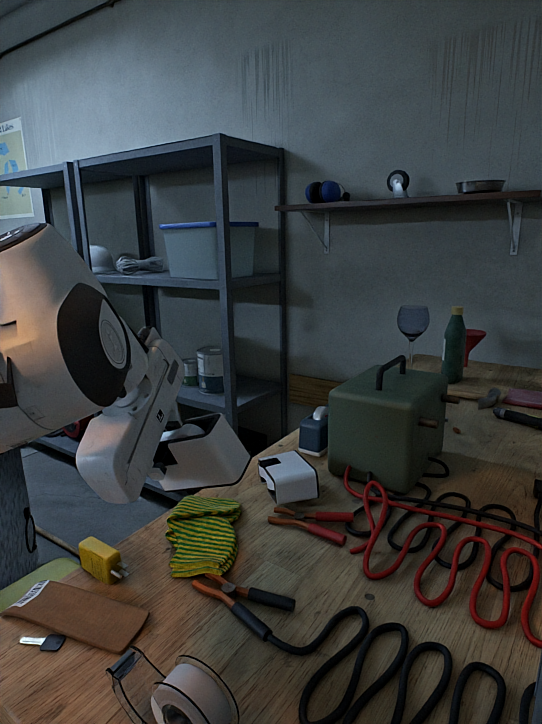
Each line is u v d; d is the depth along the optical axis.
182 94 2.264
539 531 0.694
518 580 0.618
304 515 0.750
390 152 1.770
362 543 0.700
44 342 0.334
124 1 2.340
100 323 0.367
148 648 0.528
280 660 0.510
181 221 2.453
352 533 0.716
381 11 1.676
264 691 0.475
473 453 0.974
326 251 2.010
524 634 0.534
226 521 0.734
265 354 2.333
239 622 0.561
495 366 1.590
